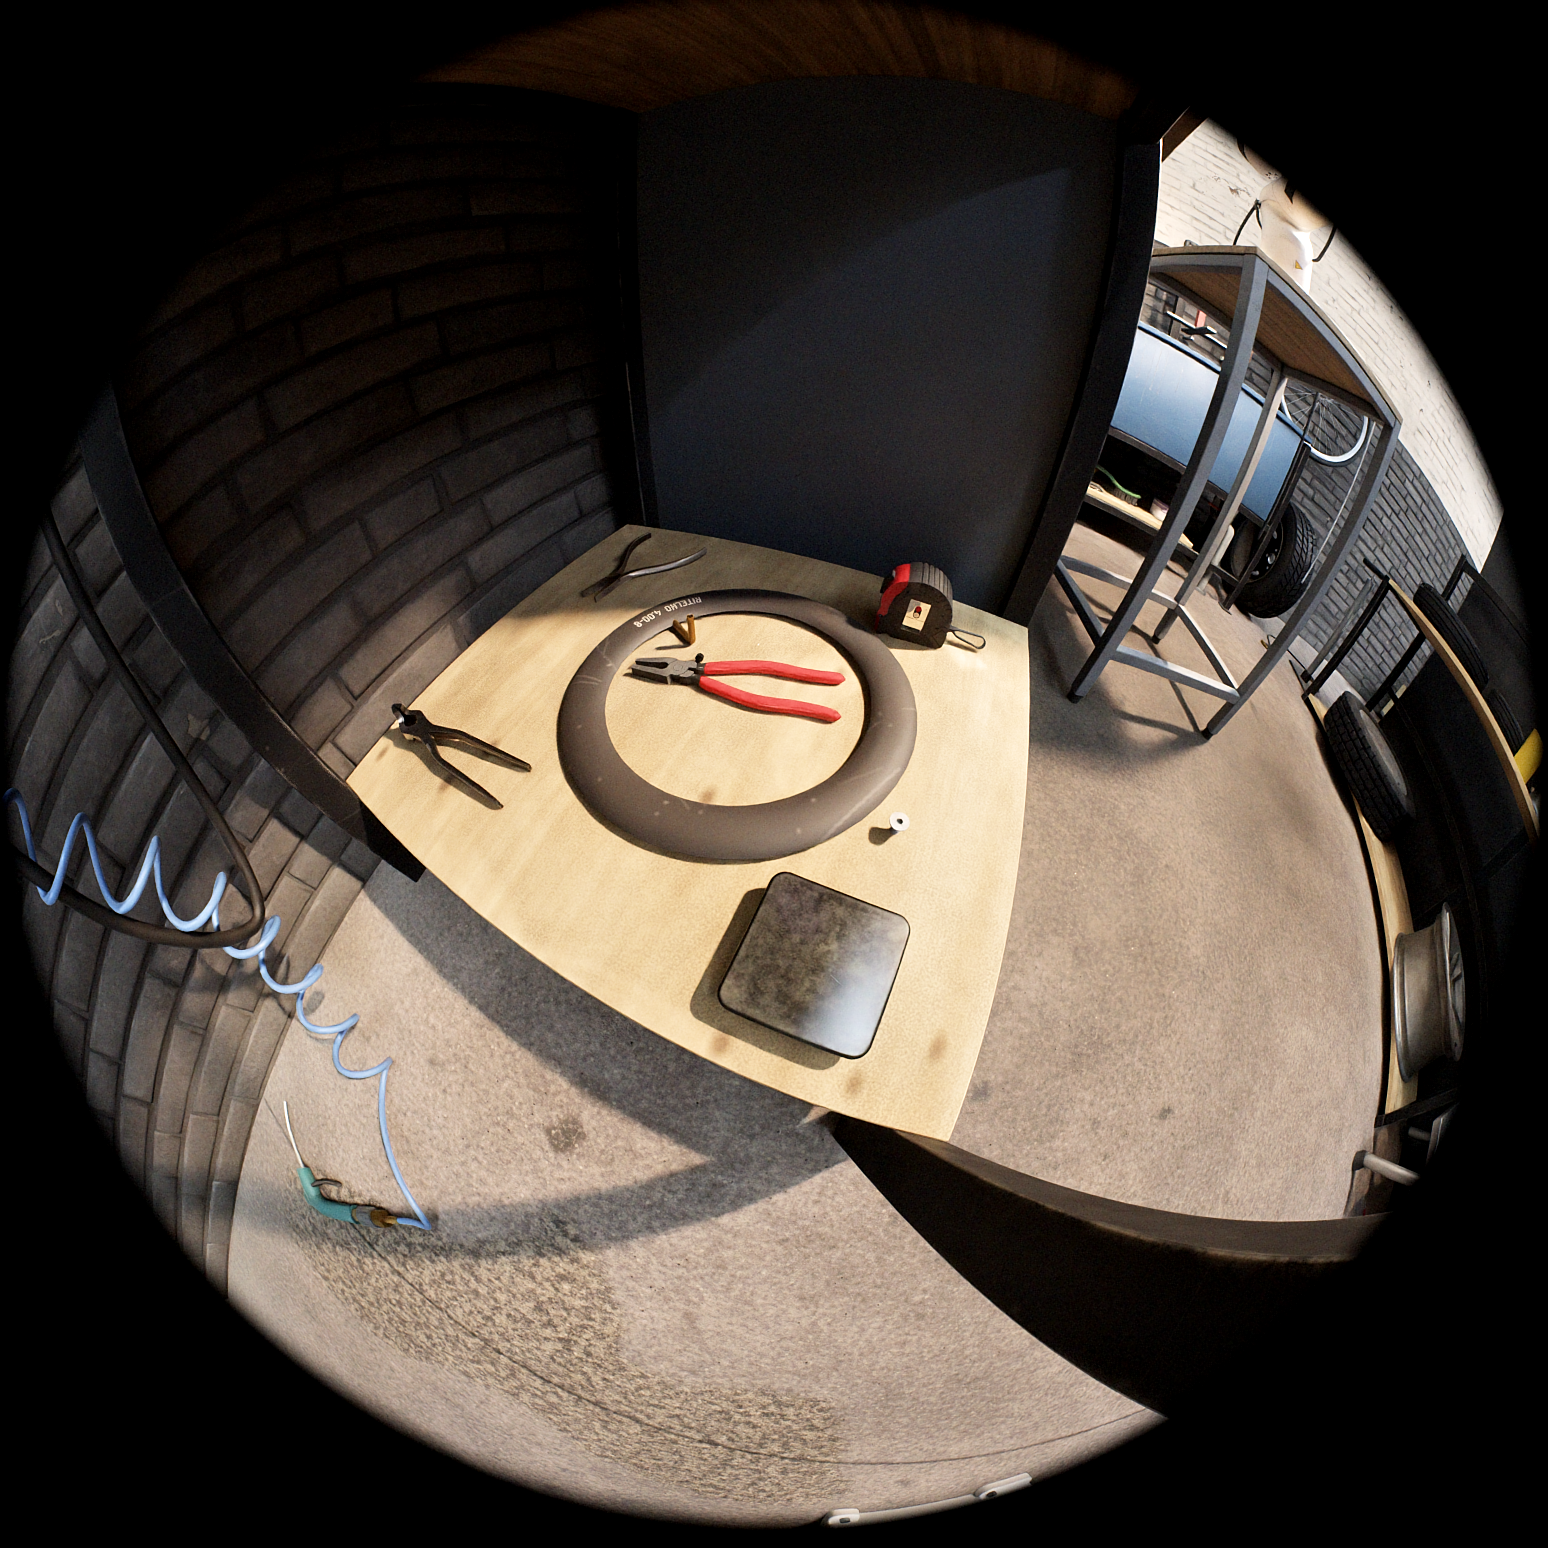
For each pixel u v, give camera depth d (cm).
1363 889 36.2
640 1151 28.9
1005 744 38.5
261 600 20.1
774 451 50.5
